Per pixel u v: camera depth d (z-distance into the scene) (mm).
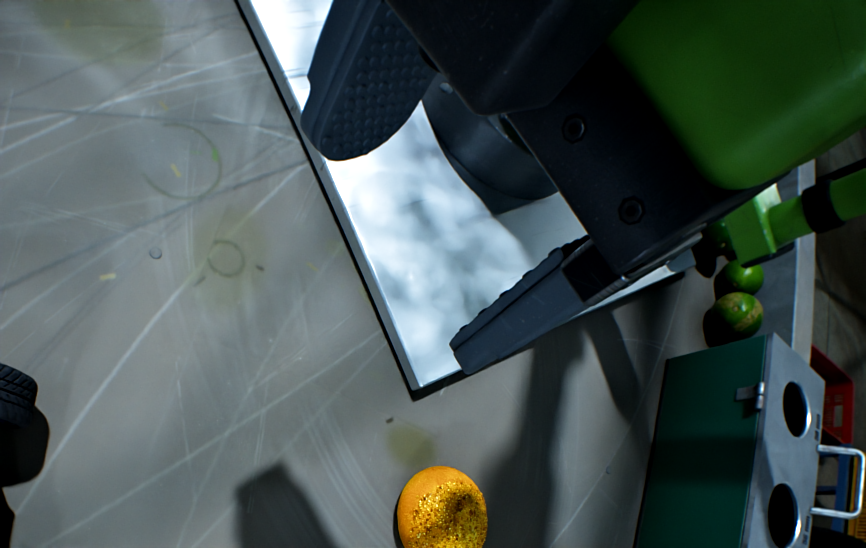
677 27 63
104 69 303
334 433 356
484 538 367
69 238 295
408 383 379
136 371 309
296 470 345
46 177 290
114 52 305
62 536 292
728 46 59
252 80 339
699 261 524
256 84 340
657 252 90
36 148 288
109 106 304
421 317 366
